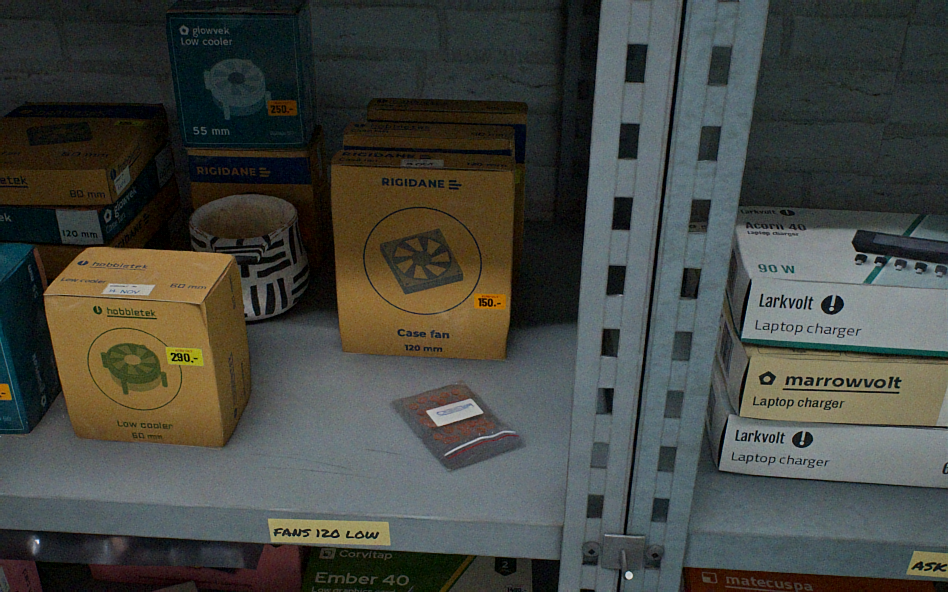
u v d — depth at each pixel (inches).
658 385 21.55
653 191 19.38
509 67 36.40
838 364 23.33
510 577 38.50
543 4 35.21
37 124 33.02
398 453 26.12
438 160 27.57
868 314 22.88
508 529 24.01
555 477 25.32
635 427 22.75
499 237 27.93
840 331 23.18
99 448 26.23
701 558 24.02
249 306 30.90
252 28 30.89
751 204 38.32
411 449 26.27
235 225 32.96
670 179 19.23
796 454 24.90
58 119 33.46
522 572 38.73
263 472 25.42
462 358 30.00
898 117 36.26
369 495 24.68
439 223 27.84
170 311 24.30
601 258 20.17
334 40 36.38
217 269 25.57
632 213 19.64
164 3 36.17
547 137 37.60
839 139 36.82
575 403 21.94
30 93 38.23
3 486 24.90
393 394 28.43
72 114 33.91
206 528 24.71
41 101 38.36
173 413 25.82
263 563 39.37
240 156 32.92
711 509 24.31
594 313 20.80
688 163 19.05
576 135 37.48
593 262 20.22
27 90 38.18
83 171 29.76
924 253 23.80
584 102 36.27
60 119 33.46
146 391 25.54
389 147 29.38
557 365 29.78
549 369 29.59
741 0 17.51
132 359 25.08
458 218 27.72
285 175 33.19
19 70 37.81
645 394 21.69
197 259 26.05
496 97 36.98
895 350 23.25
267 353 30.26
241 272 30.44
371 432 26.89
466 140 29.12
